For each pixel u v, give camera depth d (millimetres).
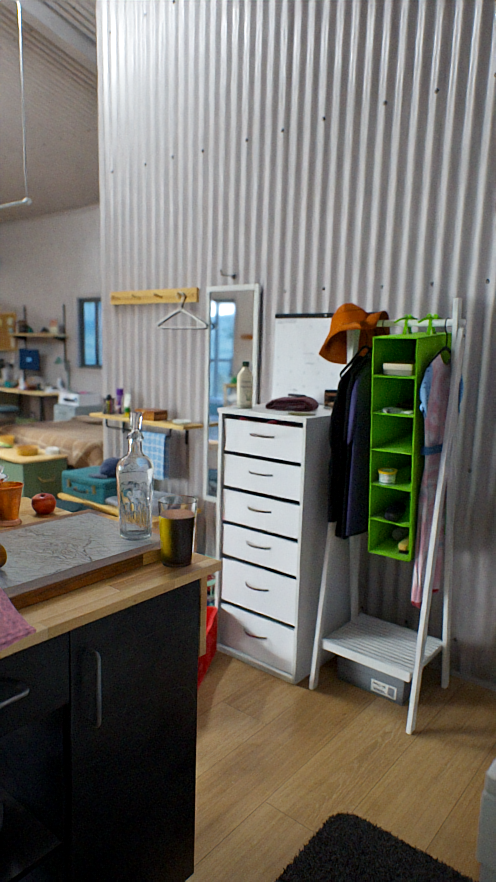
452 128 2406
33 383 8839
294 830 1778
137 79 3482
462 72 2368
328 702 2418
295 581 2491
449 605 2454
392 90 2555
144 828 1372
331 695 2467
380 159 2607
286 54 2845
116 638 1233
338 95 2700
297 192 2896
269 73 2930
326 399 2690
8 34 4605
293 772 2016
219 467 2671
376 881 1606
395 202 2585
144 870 1391
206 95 3183
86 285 8021
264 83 2951
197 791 1919
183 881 1508
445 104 2429
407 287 2594
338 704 2406
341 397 2330
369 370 2287
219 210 3222
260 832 1767
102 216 3801
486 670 2570
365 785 1968
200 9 3157
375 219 2652
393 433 2387
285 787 1948
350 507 2320
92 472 3752
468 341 2456
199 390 3438
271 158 2962
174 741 1415
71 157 6479
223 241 3210
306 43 2789
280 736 2199
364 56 2621
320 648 2507
